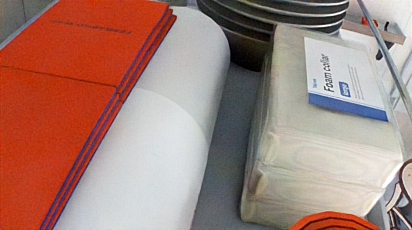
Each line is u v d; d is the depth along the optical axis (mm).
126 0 351
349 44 380
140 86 270
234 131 425
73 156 191
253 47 485
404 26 1793
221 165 382
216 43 374
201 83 313
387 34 1672
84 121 212
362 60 346
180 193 233
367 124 274
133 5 343
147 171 218
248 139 418
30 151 188
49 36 281
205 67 332
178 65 305
